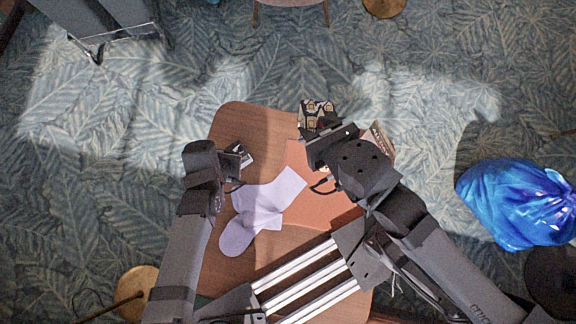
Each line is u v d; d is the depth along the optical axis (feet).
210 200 1.598
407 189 1.309
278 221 2.662
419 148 5.356
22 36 5.877
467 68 5.732
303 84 5.647
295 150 2.824
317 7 6.048
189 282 1.269
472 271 1.199
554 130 5.441
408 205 1.249
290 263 2.496
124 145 5.358
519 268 4.881
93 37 5.214
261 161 2.802
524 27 5.948
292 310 2.501
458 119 5.488
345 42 5.860
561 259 4.841
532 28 5.943
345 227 2.546
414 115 5.504
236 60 5.763
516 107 5.545
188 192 1.622
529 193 3.973
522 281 4.834
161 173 5.240
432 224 1.228
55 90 5.607
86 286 4.804
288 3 5.015
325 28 5.934
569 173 5.254
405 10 6.036
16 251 4.928
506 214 4.301
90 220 5.048
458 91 5.619
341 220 2.673
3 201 5.120
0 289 4.790
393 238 1.294
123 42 5.850
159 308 1.155
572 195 3.633
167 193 5.157
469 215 5.080
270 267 2.581
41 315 4.702
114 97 5.576
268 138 2.855
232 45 5.840
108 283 4.815
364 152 1.189
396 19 5.986
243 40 5.866
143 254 4.921
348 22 5.967
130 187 5.181
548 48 5.838
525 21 5.981
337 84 5.648
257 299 2.521
